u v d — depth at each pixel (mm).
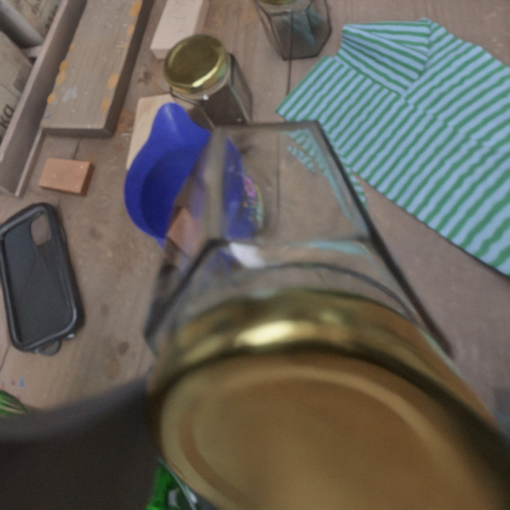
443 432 62
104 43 622
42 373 425
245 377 72
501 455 61
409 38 390
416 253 305
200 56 416
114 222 487
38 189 578
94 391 385
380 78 396
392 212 332
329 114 410
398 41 396
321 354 66
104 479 74
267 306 75
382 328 65
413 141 345
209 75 398
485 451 61
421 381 61
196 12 564
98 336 418
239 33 537
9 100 601
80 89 596
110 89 565
